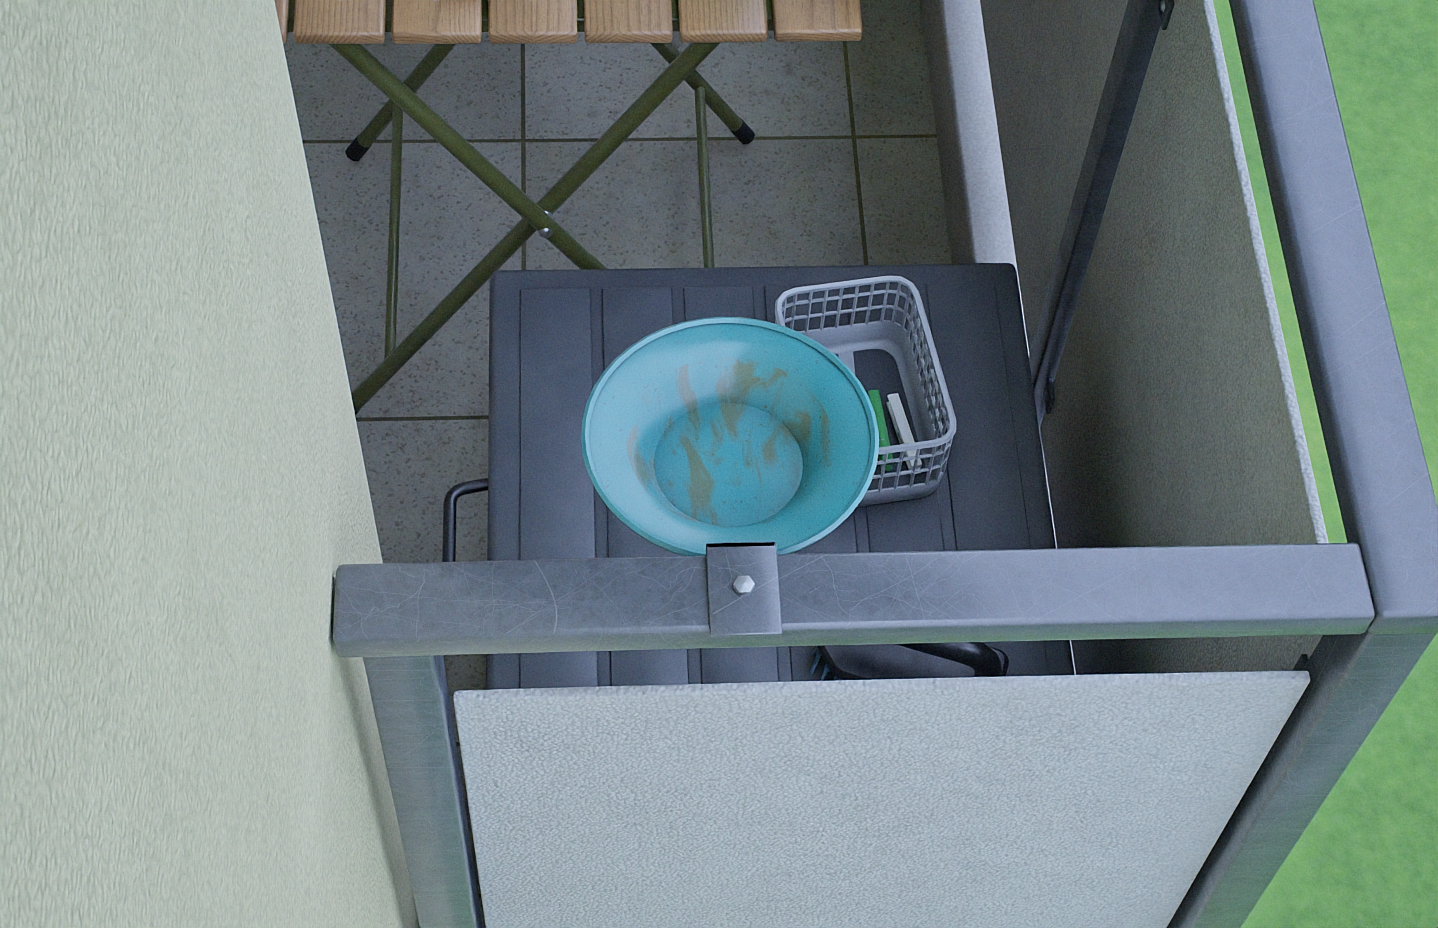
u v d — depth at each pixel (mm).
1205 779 1516
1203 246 1695
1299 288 1403
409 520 2436
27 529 598
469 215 2659
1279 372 1516
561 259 2630
